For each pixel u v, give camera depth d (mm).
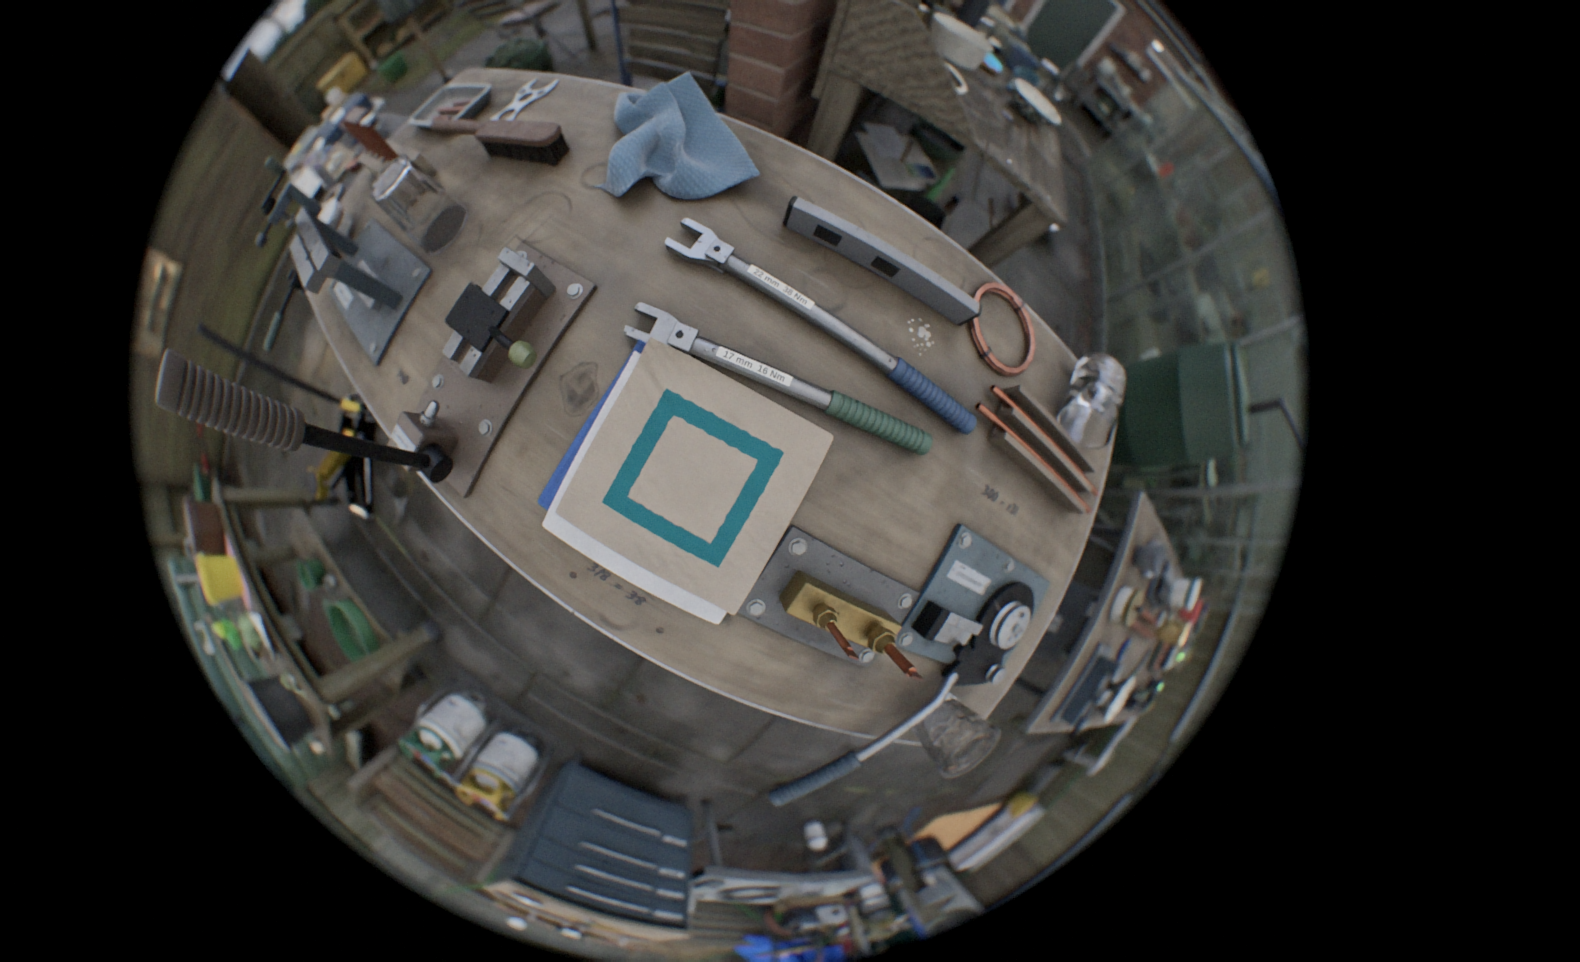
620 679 1001
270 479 1009
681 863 427
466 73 428
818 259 348
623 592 288
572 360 324
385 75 1504
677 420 313
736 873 403
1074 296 1336
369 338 315
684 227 340
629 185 325
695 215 353
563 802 569
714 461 308
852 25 334
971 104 431
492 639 1003
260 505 530
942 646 269
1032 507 306
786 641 282
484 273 339
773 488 305
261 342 1172
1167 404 460
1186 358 394
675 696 994
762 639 283
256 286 1104
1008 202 1417
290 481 1031
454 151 378
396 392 313
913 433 295
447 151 379
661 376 318
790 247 349
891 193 1018
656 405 315
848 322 337
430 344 324
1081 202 1509
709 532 296
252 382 1115
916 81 373
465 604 1021
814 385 306
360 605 744
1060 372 337
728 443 311
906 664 183
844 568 288
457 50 1713
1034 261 1352
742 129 380
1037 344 342
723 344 329
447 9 2058
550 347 318
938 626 249
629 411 313
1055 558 294
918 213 917
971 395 327
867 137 1067
